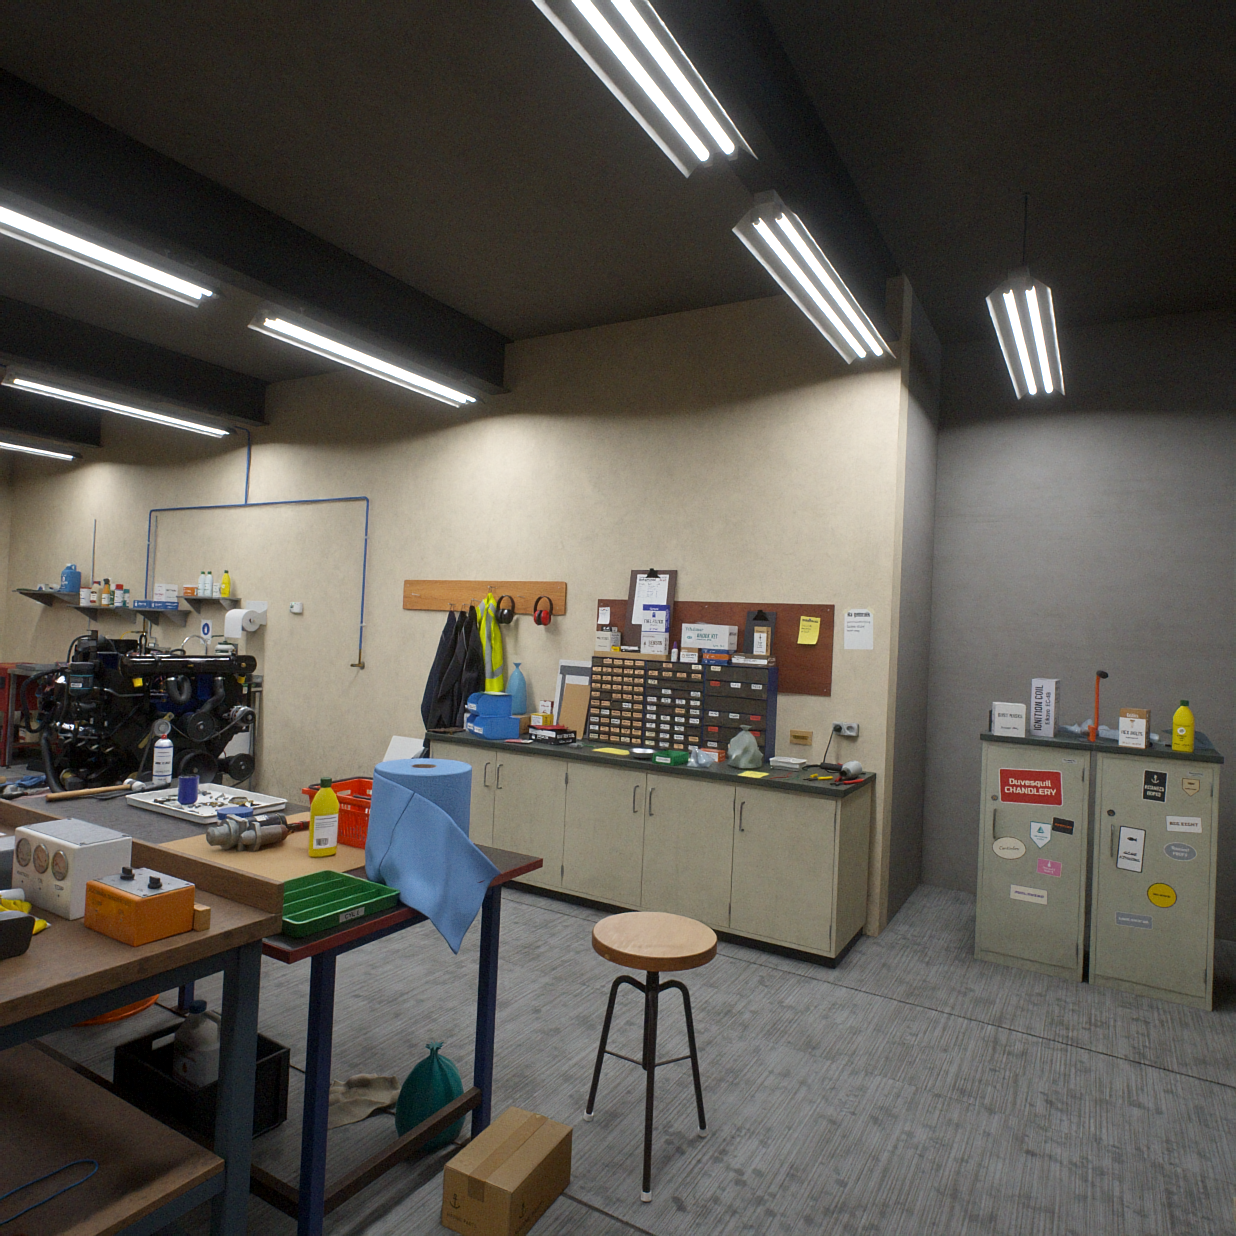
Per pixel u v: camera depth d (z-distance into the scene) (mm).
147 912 1459
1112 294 4376
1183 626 4519
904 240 3894
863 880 4125
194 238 3652
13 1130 1648
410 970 3525
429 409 5876
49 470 8555
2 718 8529
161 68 2902
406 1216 2069
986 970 3814
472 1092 2330
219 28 2689
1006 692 4952
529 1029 3057
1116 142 3072
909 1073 2869
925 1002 3444
